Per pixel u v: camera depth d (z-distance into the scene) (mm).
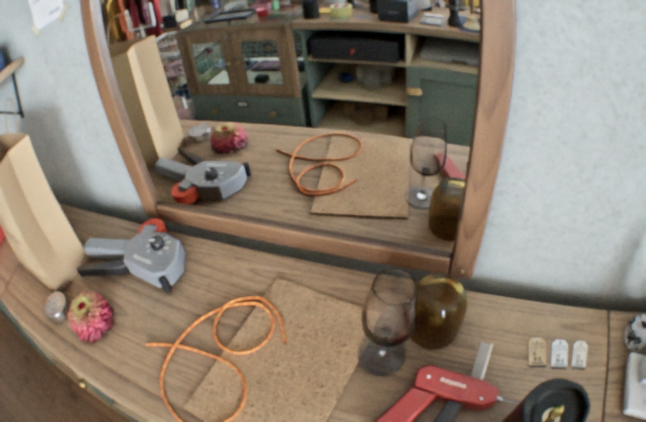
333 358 515
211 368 516
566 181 435
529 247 528
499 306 543
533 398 291
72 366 520
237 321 576
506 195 487
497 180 478
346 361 509
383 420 425
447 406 428
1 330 1616
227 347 540
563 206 460
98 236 747
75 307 555
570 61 330
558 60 338
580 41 303
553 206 467
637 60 267
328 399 472
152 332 570
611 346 436
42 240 591
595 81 326
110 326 577
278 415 460
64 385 1409
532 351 476
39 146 805
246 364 518
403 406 434
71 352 540
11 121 794
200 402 478
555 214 474
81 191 855
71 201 913
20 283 663
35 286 654
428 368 466
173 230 810
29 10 494
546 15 307
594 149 386
